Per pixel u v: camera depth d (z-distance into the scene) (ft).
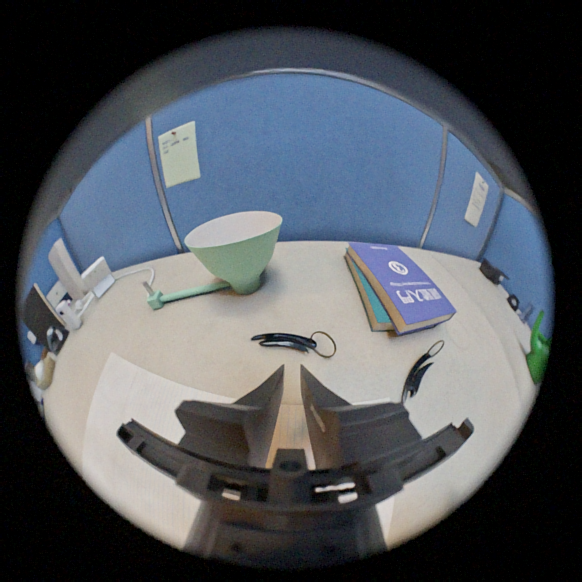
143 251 1.203
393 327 0.558
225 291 0.792
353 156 0.762
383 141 0.622
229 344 0.567
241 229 0.769
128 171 0.591
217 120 0.537
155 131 0.440
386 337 0.551
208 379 0.462
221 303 0.729
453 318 0.564
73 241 0.736
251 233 0.778
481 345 0.391
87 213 0.631
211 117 0.508
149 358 0.496
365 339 0.556
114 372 0.404
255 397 0.216
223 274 0.563
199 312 0.690
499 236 0.659
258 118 0.572
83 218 0.636
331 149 0.743
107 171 0.468
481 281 0.818
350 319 0.631
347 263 0.940
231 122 0.569
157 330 0.607
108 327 0.598
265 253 0.564
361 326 0.601
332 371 0.478
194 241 0.595
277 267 0.930
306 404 0.264
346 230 1.211
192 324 0.638
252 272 0.600
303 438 0.328
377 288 0.627
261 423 0.174
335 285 0.794
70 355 0.352
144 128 0.370
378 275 0.627
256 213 0.720
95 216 0.717
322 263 0.949
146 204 0.876
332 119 0.567
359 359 0.499
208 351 0.543
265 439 0.187
